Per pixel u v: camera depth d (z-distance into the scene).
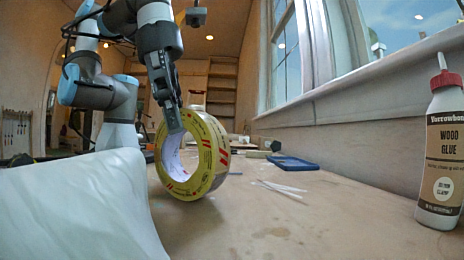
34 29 0.806
